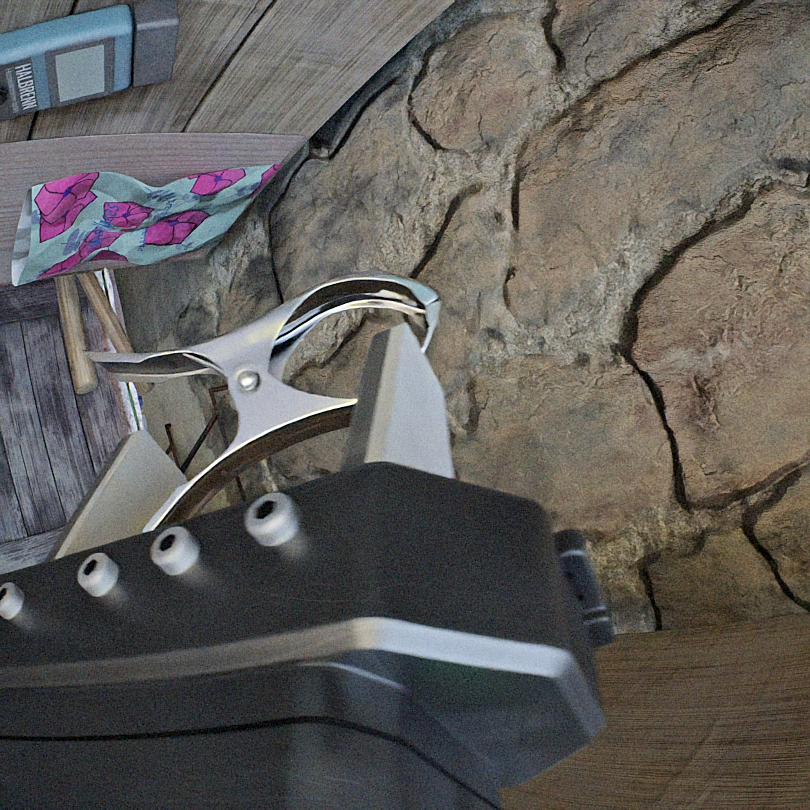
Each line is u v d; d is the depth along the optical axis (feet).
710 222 1.094
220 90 1.316
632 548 1.390
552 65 1.263
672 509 1.286
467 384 1.655
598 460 1.372
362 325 1.882
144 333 3.110
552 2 1.216
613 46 1.131
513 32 1.288
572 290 1.365
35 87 0.906
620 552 1.415
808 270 0.929
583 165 1.243
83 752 0.195
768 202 0.984
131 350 3.072
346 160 1.772
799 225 0.934
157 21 0.909
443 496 0.241
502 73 1.336
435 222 1.625
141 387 3.082
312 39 1.246
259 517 0.232
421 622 0.193
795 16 0.801
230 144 1.572
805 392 0.977
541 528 0.247
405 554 0.212
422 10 1.252
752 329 1.032
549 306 1.422
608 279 1.298
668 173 1.119
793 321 0.967
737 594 1.151
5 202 1.334
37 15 0.809
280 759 0.168
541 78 1.285
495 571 0.220
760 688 0.830
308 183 1.916
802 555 1.039
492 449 1.613
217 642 0.205
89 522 0.406
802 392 0.981
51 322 6.048
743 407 1.073
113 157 1.392
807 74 0.825
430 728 0.213
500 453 1.590
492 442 1.612
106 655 0.221
